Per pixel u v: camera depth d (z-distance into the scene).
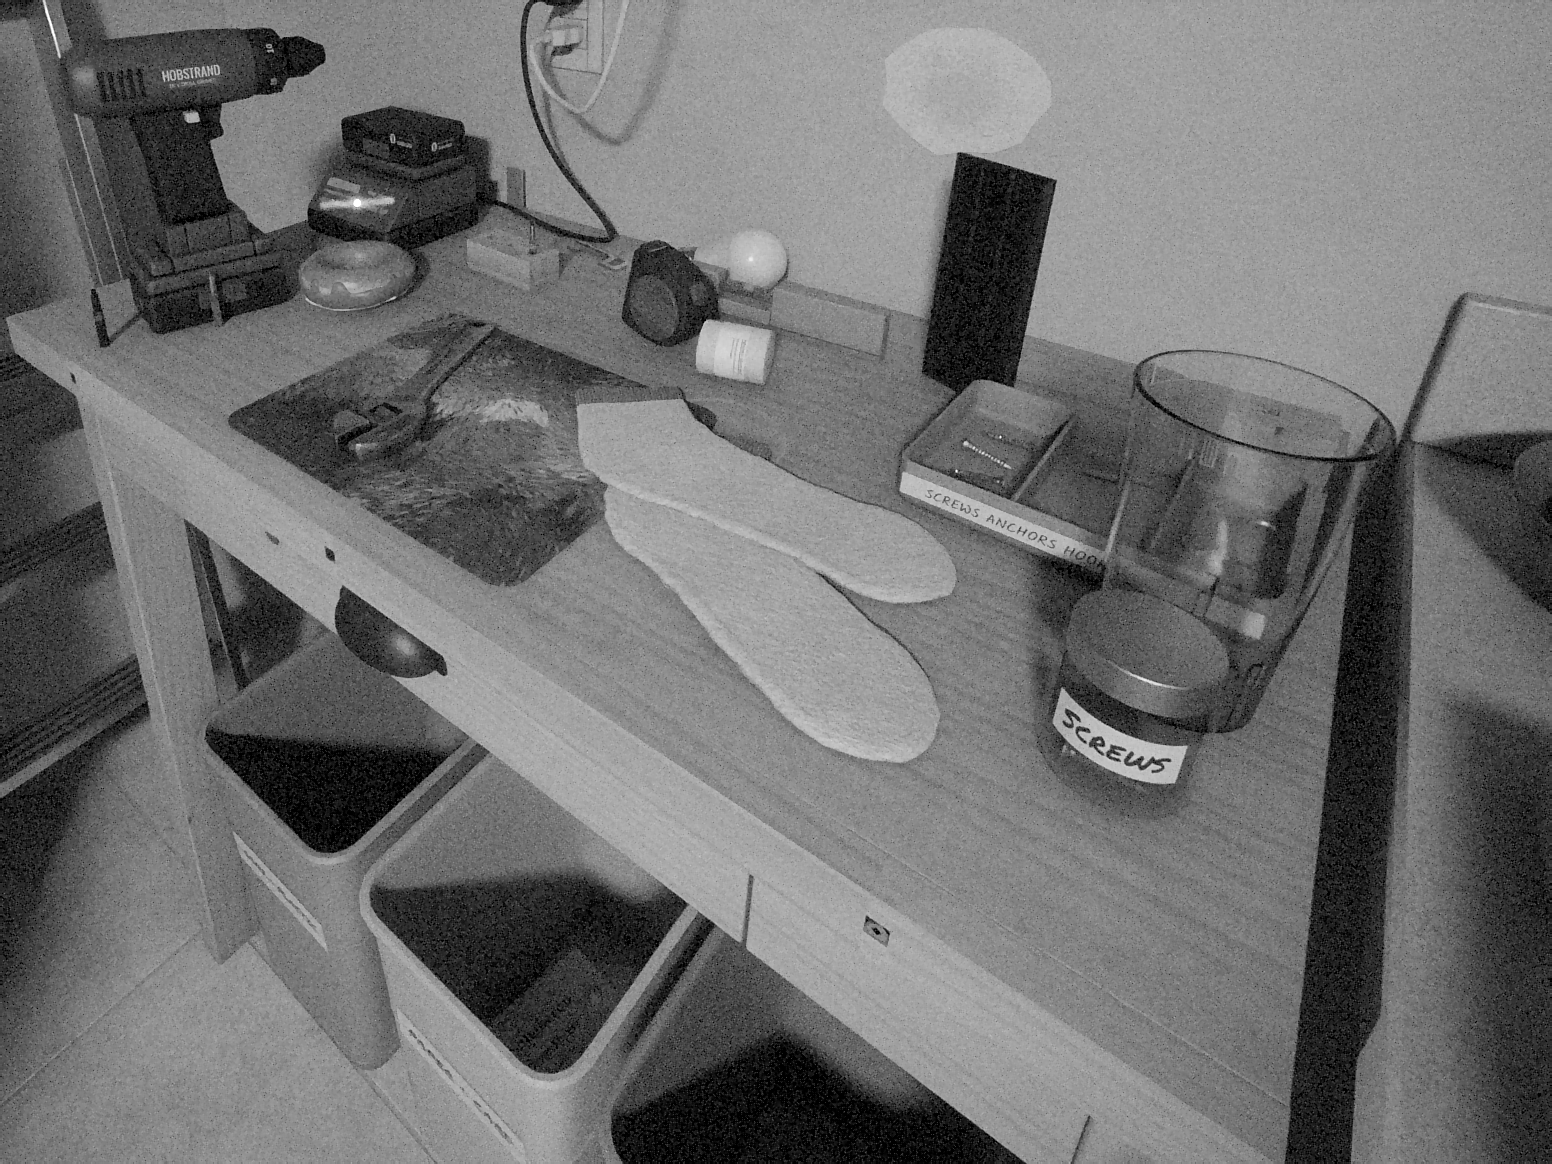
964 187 0.642
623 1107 0.726
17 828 1.351
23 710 1.397
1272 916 0.344
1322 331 0.629
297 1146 1.010
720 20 0.851
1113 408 0.662
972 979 0.333
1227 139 0.632
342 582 0.558
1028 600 0.492
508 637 0.473
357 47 1.196
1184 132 0.646
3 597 1.135
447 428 0.646
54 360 0.775
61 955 1.191
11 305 1.240
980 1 0.705
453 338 0.751
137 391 0.704
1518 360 0.556
